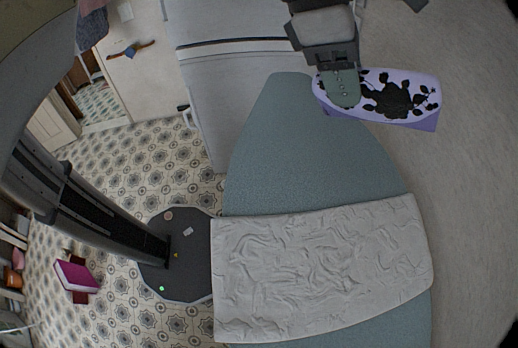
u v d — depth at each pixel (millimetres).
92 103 2022
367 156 355
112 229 472
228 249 271
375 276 234
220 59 665
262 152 365
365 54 453
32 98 106
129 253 546
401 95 155
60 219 278
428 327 157
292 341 196
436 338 150
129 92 1395
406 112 166
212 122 947
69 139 1603
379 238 266
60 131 1467
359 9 394
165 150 1498
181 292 739
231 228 287
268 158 358
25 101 95
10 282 505
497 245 96
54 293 780
